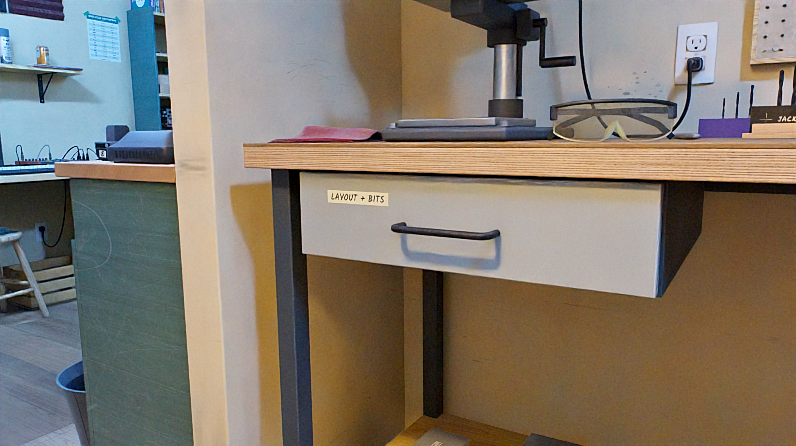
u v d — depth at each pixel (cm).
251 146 94.1
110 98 385.3
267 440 115.2
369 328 143.5
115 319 123.7
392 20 142.6
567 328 133.7
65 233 366.4
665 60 115.8
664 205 65.5
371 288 143.0
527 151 69.9
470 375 148.9
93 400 132.8
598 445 133.5
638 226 65.5
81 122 370.0
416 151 78.0
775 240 110.0
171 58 100.6
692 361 120.6
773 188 103.5
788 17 102.5
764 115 87.4
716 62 111.2
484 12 93.2
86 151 374.1
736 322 115.3
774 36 103.9
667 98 116.5
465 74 138.7
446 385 153.2
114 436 130.1
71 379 172.2
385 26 140.2
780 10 103.0
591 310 130.3
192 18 96.6
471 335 147.2
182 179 103.3
